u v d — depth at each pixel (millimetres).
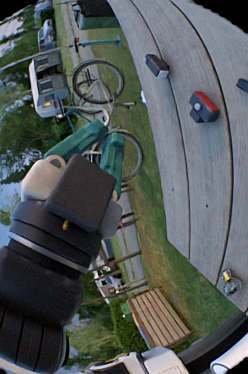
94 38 2205
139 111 1953
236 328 353
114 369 239
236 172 241
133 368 253
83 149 146
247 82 133
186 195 426
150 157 2155
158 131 453
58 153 131
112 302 3811
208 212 353
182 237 508
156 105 408
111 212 119
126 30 332
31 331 63
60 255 87
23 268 74
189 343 2177
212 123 257
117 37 1531
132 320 3222
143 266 4461
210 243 369
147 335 2246
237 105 183
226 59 147
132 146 2613
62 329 83
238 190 247
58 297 78
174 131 382
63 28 4464
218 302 1369
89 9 377
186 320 2356
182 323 2276
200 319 1810
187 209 440
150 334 2253
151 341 2093
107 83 2608
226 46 124
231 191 271
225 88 188
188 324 2262
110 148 160
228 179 266
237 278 277
